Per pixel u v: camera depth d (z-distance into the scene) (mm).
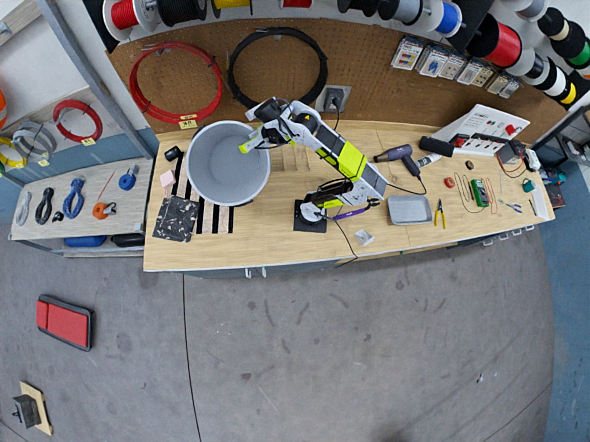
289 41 662
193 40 604
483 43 466
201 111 887
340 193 647
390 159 1049
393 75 811
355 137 1133
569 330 1226
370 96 937
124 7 344
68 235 991
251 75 794
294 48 692
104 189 1102
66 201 1037
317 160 1069
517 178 1141
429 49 630
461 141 1013
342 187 658
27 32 291
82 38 450
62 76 549
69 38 403
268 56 717
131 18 378
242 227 939
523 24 394
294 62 753
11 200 1241
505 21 427
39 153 784
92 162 1135
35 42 348
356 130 1151
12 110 536
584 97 562
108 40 418
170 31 548
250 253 903
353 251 922
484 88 802
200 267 874
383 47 680
